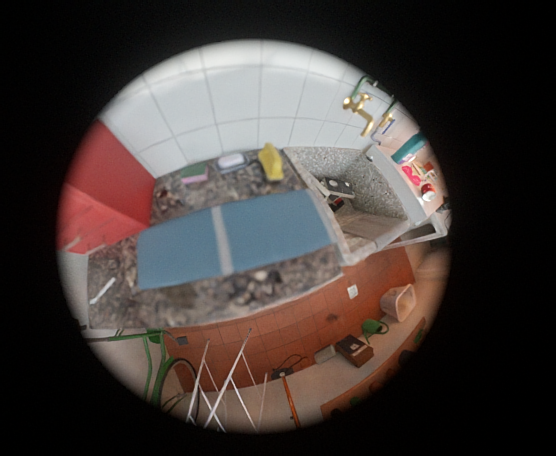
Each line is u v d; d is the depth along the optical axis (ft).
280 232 0.946
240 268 0.849
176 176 1.184
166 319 0.730
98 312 0.656
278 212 1.002
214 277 0.858
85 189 0.353
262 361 2.709
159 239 0.911
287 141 1.307
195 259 0.867
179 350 2.700
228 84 0.572
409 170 1.068
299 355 2.734
